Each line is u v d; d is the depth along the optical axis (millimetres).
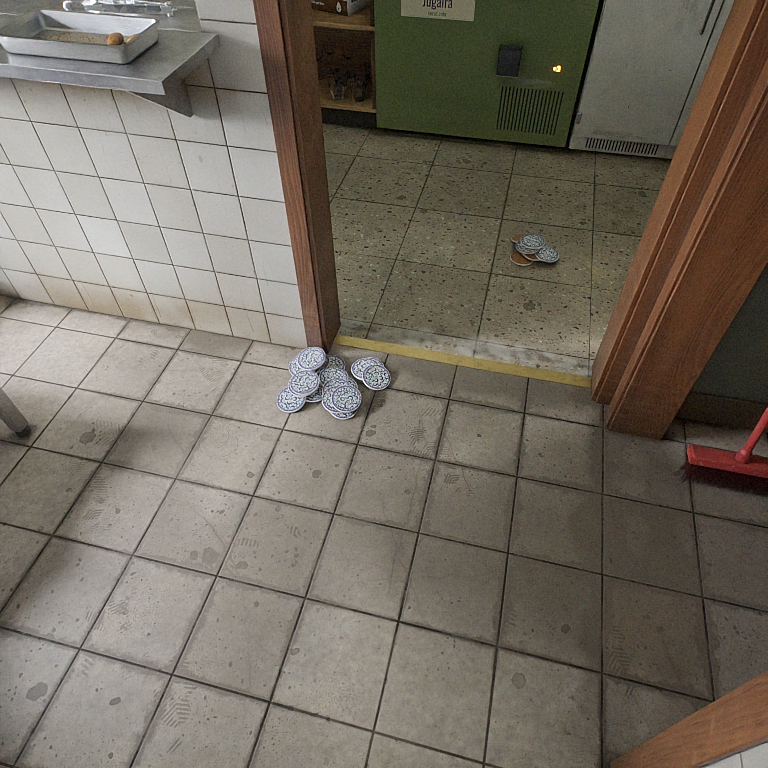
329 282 1957
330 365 2053
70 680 1403
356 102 3163
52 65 1241
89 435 1874
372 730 1327
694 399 1826
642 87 2694
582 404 1939
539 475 1761
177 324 2192
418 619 1486
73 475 1777
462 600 1517
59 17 1351
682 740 932
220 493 1731
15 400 1972
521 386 1993
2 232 2049
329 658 1428
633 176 2871
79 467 1795
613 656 1426
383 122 3139
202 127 1549
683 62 2584
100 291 2158
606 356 1825
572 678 1394
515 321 2204
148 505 1707
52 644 1457
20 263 2151
